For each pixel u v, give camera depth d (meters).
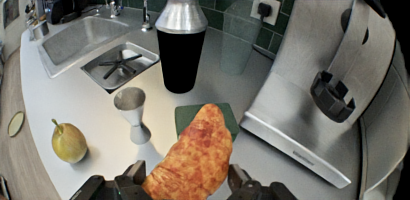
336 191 0.206
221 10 0.506
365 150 0.232
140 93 0.222
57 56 0.664
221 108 0.280
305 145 0.219
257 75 0.403
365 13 0.095
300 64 0.284
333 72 0.220
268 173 0.241
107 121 0.285
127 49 0.485
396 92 0.113
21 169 0.878
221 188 0.225
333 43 0.206
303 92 0.302
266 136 0.253
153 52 0.432
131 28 0.544
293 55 0.284
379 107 0.209
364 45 0.149
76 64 0.398
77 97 0.318
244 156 0.260
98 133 0.267
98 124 0.279
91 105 0.306
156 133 0.278
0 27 1.313
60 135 0.185
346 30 0.157
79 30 0.706
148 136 0.265
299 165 0.249
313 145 0.219
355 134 0.299
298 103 0.278
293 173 0.240
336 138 0.229
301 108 0.270
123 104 0.225
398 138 0.084
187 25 0.221
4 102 1.348
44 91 0.325
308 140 0.225
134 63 0.444
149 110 0.308
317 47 0.237
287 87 0.306
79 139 0.211
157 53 0.435
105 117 0.290
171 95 0.336
